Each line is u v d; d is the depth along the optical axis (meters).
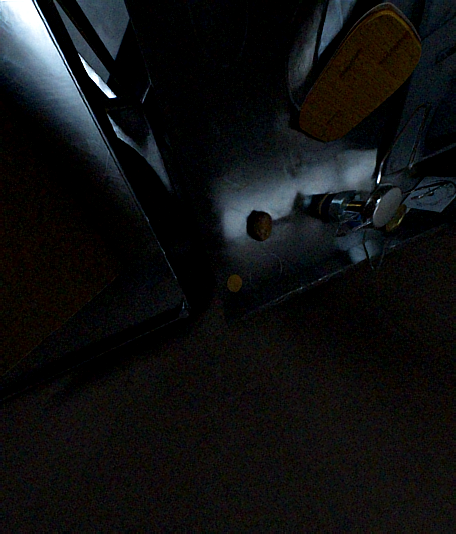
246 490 0.142
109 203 0.211
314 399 0.180
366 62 0.148
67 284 0.156
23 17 0.143
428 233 0.342
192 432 0.186
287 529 0.123
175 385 0.240
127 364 0.304
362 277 0.321
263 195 0.243
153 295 0.288
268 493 0.138
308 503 0.129
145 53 0.151
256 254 0.286
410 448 0.139
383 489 0.127
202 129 0.186
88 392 0.278
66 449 0.215
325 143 0.239
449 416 0.148
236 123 0.194
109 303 0.269
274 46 0.177
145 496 0.158
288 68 0.188
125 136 0.423
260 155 0.217
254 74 0.181
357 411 0.164
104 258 0.213
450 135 0.262
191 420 0.196
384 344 0.208
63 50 0.143
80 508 0.166
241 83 0.180
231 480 0.149
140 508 0.153
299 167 0.242
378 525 0.116
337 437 0.153
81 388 0.290
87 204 0.205
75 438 0.222
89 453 0.202
